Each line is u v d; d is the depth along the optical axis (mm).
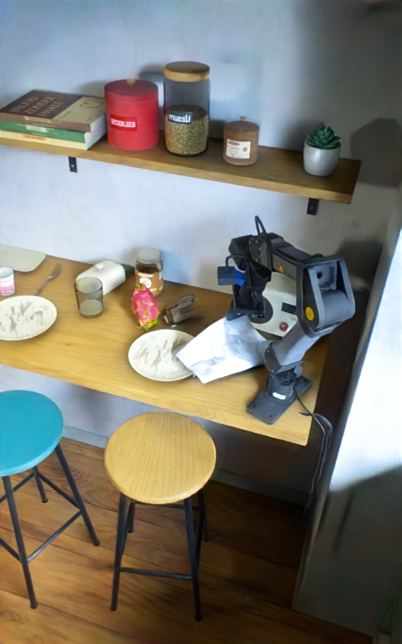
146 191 1640
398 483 1418
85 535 2120
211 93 1418
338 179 1308
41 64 1511
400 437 1327
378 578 1677
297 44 1293
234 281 1357
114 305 1690
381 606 1729
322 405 1917
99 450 2420
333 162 1295
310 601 1867
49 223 1819
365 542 1596
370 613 1799
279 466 2168
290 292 1511
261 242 1267
